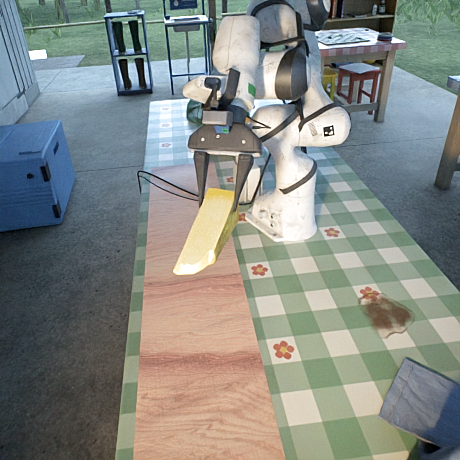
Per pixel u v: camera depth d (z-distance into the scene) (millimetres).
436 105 3988
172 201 1344
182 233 1186
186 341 854
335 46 3280
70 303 1950
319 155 1579
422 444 642
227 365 799
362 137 3425
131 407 737
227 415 713
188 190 1401
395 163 2990
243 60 688
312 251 1084
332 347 821
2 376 1625
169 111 2129
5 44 4162
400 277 981
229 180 1447
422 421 676
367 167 2961
